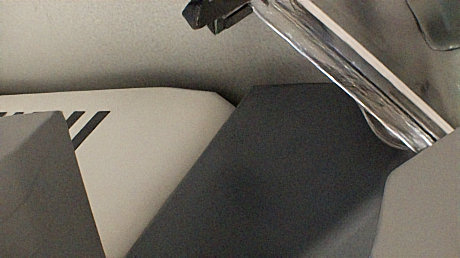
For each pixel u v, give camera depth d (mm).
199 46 297
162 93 295
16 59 406
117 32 324
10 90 446
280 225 190
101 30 330
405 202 65
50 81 402
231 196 213
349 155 201
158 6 292
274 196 202
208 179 227
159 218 221
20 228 89
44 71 397
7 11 369
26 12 358
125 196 245
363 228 180
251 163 223
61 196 106
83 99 332
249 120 246
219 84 309
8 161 86
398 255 55
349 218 180
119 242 234
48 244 97
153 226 219
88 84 378
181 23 292
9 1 359
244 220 200
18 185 88
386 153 194
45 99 360
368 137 204
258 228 193
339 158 203
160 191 250
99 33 333
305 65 268
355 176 192
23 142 91
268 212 197
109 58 345
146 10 298
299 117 232
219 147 241
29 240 91
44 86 411
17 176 88
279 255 180
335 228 180
